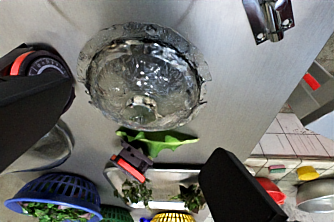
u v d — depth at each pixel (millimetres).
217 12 154
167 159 363
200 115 256
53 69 180
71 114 270
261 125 266
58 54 194
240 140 298
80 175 452
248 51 180
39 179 417
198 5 151
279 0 118
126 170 257
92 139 320
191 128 281
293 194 1402
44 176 430
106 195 568
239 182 62
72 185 412
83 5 156
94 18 164
